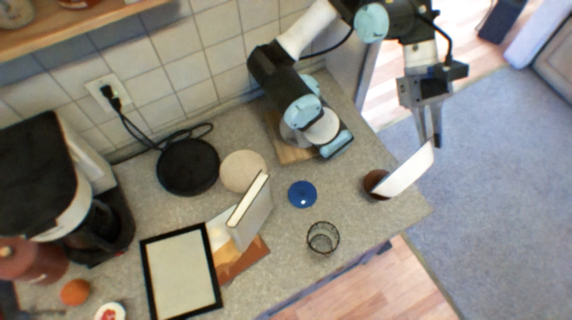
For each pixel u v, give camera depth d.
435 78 0.702
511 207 2.007
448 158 2.134
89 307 0.919
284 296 0.932
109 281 0.946
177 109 1.065
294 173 1.079
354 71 1.408
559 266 1.873
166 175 1.056
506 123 2.238
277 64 0.708
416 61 0.697
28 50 0.576
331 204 1.038
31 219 0.690
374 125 2.227
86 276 0.951
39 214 0.694
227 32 0.926
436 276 1.848
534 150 2.159
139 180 1.067
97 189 0.983
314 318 1.763
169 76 0.948
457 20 2.602
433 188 2.053
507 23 2.347
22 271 0.820
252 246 0.984
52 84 0.798
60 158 0.745
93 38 0.759
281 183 1.065
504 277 1.849
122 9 0.600
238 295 0.933
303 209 1.032
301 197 0.966
